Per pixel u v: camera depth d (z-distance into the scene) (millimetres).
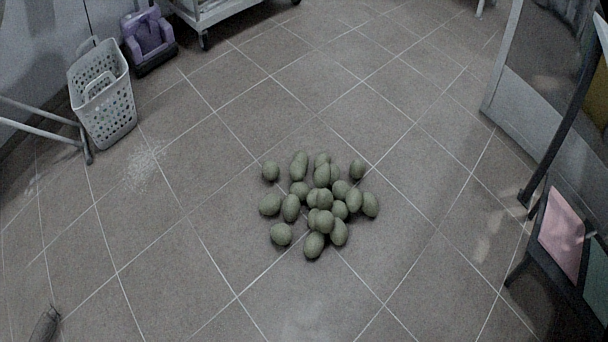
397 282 908
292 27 1743
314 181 1044
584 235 711
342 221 974
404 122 1297
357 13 1864
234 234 1011
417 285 897
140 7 1586
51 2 1113
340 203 1003
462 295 864
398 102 1370
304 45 1627
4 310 749
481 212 1034
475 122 1311
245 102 1369
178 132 1276
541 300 803
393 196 1086
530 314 784
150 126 1304
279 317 859
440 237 987
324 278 926
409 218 1034
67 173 1161
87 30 1389
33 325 752
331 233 963
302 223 1033
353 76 1472
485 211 1036
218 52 1611
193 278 922
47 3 1095
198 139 1250
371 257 959
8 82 1084
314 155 1194
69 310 816
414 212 1047
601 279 592
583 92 635
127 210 1057
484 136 1260
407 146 1219
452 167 1157
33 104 1294
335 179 1075
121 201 1079
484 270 903
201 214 1053
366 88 1421
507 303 824
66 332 768
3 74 1033
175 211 1058
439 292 878
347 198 1001
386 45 1648
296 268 945
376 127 1278
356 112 1327
